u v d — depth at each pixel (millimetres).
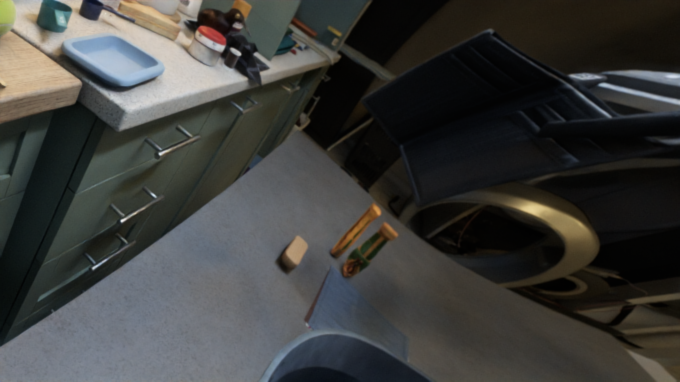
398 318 719
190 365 541
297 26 1715
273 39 948
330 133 2990
